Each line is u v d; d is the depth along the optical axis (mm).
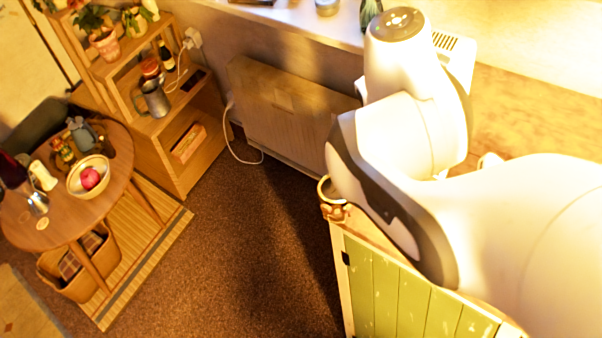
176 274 1916
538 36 1022
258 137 1976
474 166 960
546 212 246
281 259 1872
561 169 264
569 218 233
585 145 942
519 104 1046
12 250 2165
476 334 907
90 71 1818
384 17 495
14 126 2452
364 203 423
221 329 1726
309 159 1811
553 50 1020
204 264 1923
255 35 1730
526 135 986
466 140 458
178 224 2077
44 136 2227
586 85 1020
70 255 1916
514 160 302
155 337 1752
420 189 340
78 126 1753
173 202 2166
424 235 314
